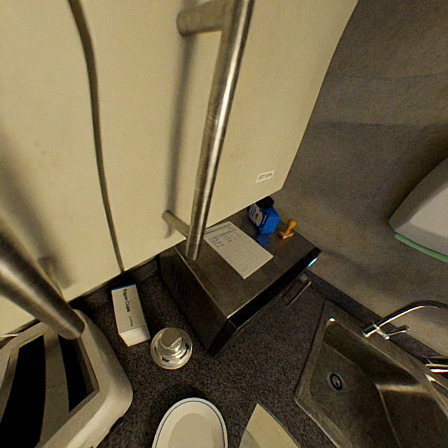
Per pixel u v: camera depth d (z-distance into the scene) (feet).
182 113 0.334
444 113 1.194
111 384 0.818
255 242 1.801
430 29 1.146
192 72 0.292
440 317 1.631
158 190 0.399
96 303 1.645
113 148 0.266
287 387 1.403
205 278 1.303
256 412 1.798
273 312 2.162
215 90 0.222
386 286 1.907
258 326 1.961
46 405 0.702
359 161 1.726
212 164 0.288
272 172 0.973
